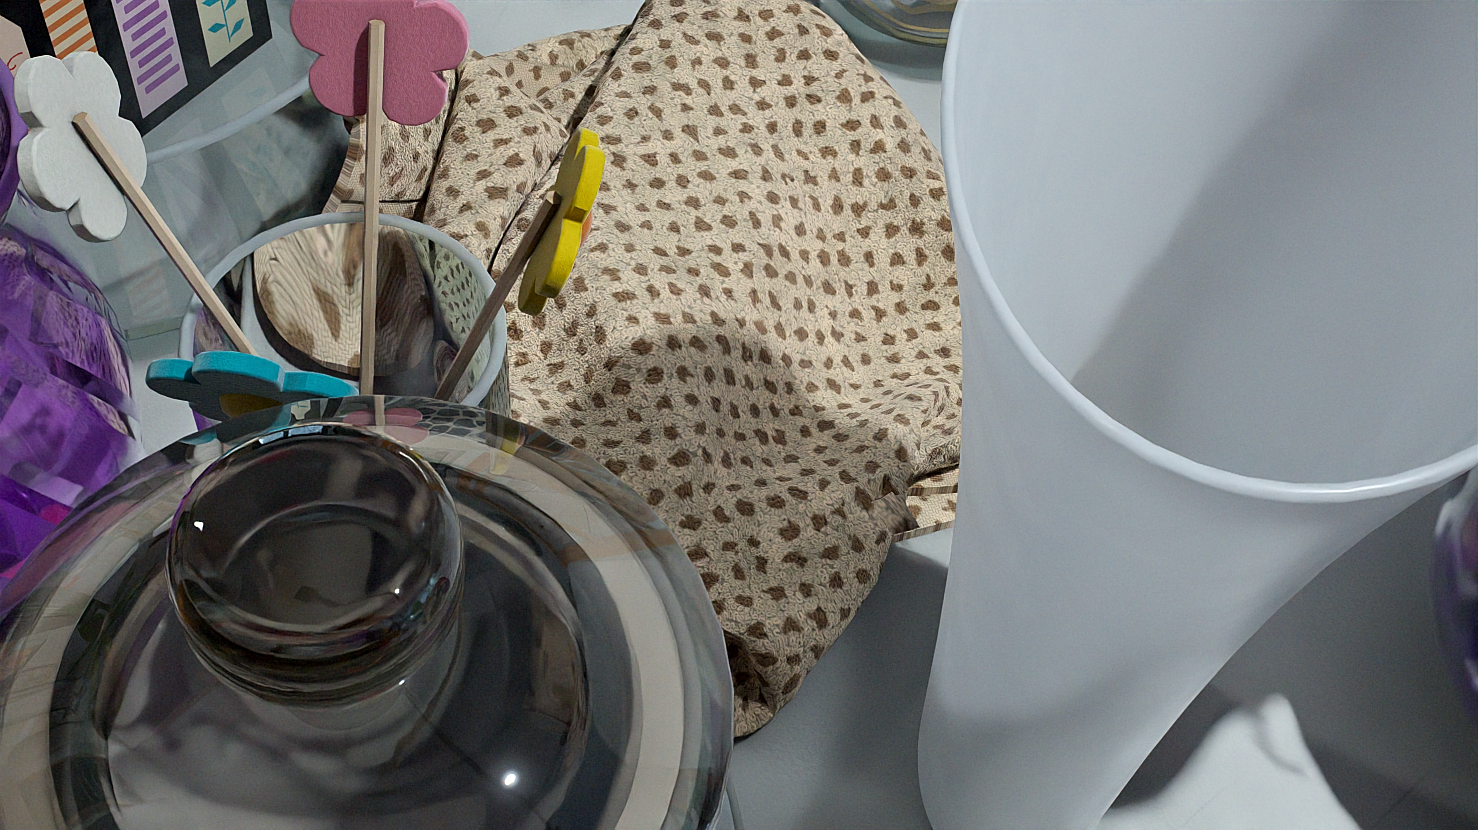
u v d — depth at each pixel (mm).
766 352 516
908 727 484
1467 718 463
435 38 373
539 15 639
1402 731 494
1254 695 497
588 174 326
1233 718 492
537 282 334
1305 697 498
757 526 476
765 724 475
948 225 558
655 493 469
